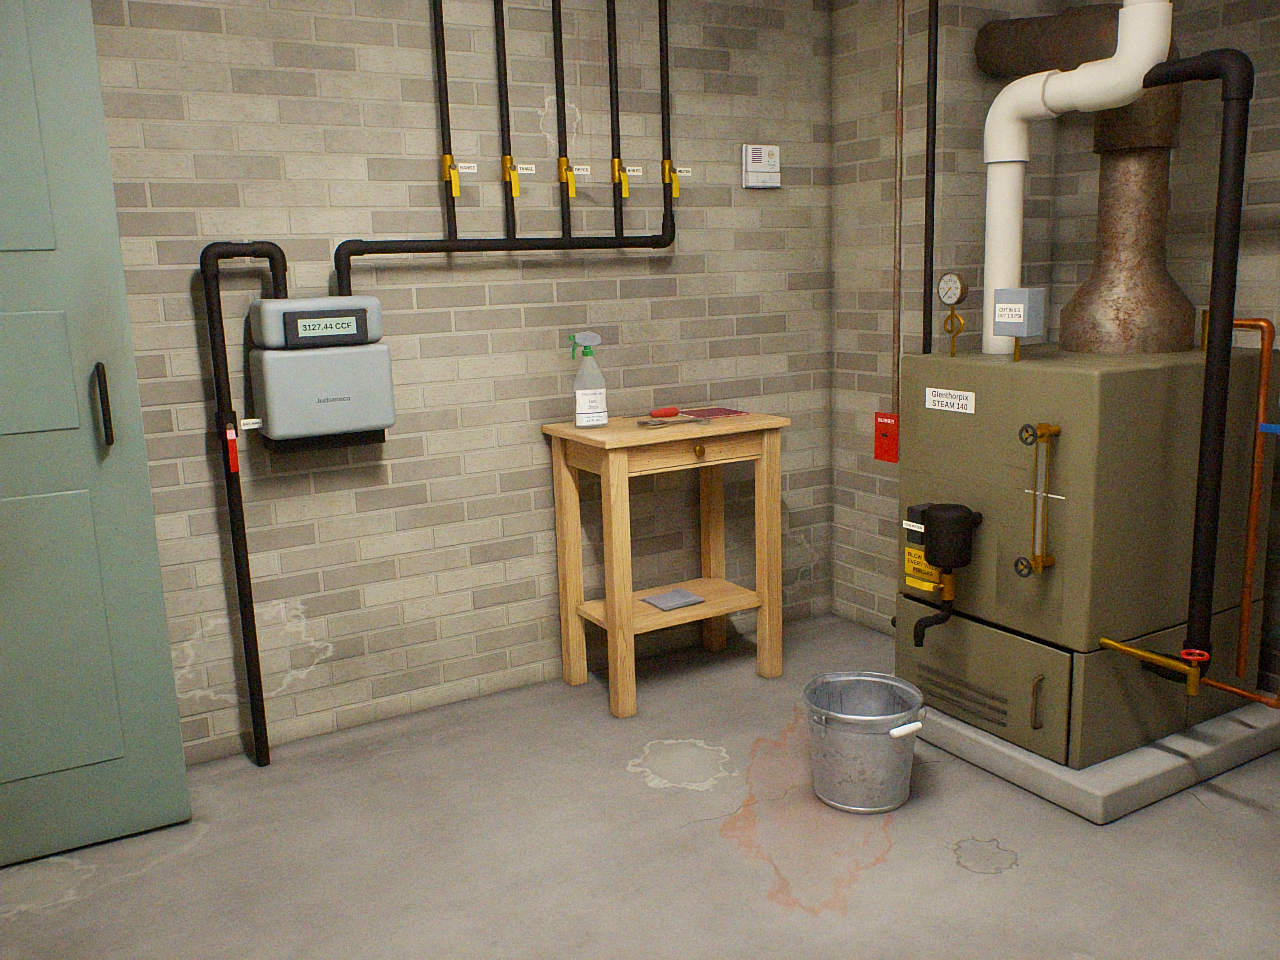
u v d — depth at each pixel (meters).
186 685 2.802
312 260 2.800
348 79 2.777
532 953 2.019
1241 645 2.675
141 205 2.580
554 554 3.295
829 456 3.794
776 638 3.299
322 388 2.675
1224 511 2.625
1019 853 2.301
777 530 3.237
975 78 3.202
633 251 3.274
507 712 3.126
